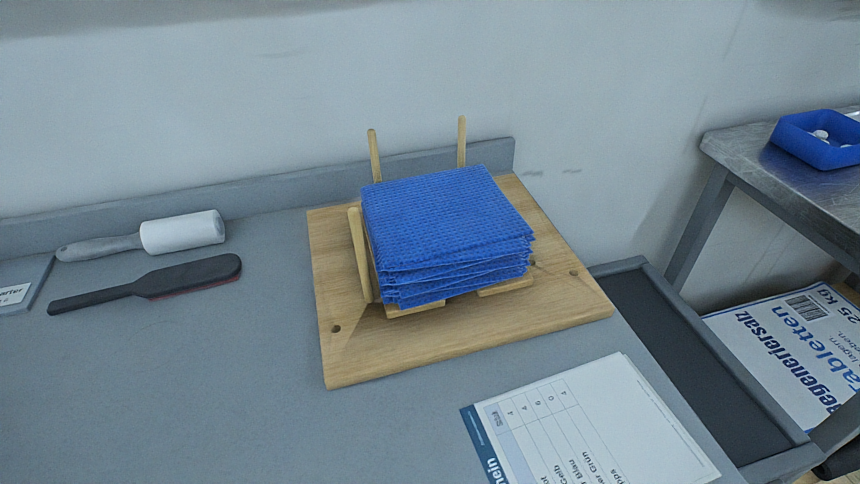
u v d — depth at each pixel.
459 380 0.512
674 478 0.430
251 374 0.522
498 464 0.442
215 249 0.684
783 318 1.292
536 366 0.525
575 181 0.941
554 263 0.614
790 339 1.238
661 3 0.734
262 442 0.463
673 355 0.871
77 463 0.450
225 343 0.555
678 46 0.797
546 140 0.850
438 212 0.582
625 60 0.785
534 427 0.469
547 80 0.767
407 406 0.490
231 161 0.702
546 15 0.693
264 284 0.628
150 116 0.626
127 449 0.460
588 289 0.578
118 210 0.673
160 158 0.668
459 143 0.651
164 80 0.602
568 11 0.698
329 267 0.615
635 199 1.033
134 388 0.511
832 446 0.832
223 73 0.617
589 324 0.568
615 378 0.510
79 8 0.528
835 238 0.725
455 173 0.647
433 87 0.717
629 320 0.936
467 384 0.509
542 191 0.933
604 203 1.012
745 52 0.848
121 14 0.543
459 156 0.666
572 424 0.471
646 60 0.797
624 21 0.736
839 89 0.987
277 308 0.596
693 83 0.861
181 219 0.657
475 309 0.556
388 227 0.560
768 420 0.772
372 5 0.615
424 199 0.603
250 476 0.438
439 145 0.790
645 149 0.938
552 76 0.765
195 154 0.679
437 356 0.512
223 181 0.720
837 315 1.297
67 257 0.634
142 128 0.634
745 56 0.854
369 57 0.659
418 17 0.642
